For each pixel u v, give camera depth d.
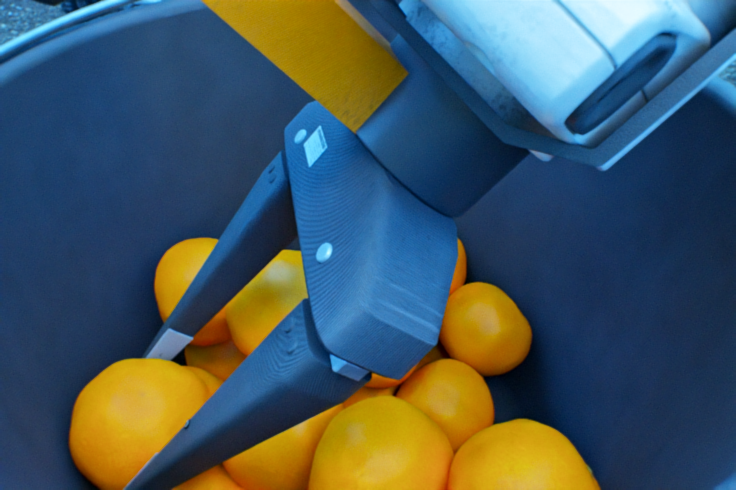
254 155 0.328
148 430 0.209
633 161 0.249
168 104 0.279
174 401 0.220
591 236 0.284
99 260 0.269
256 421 0.162
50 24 0.221
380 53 0.137
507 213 0.331
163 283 0.281
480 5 0.075
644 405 0.236
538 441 0.183
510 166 0.155
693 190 0.217
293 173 0.188
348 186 0.155
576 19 0.071
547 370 0.341
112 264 0.279
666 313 0.231
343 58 0.136
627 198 0.257
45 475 0.185
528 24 0.073
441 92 0.139
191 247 0.289
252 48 0.290
